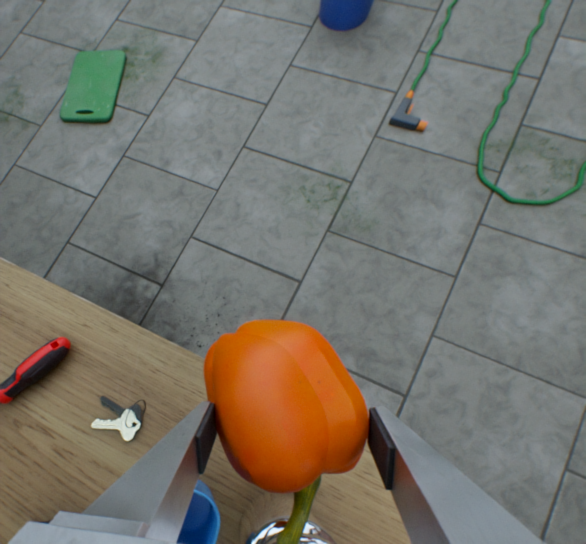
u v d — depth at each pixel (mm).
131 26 1695
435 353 1134
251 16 1608
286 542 158
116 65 1607
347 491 306
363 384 1142
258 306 1257
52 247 1440
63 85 1660
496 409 1070
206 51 1591
